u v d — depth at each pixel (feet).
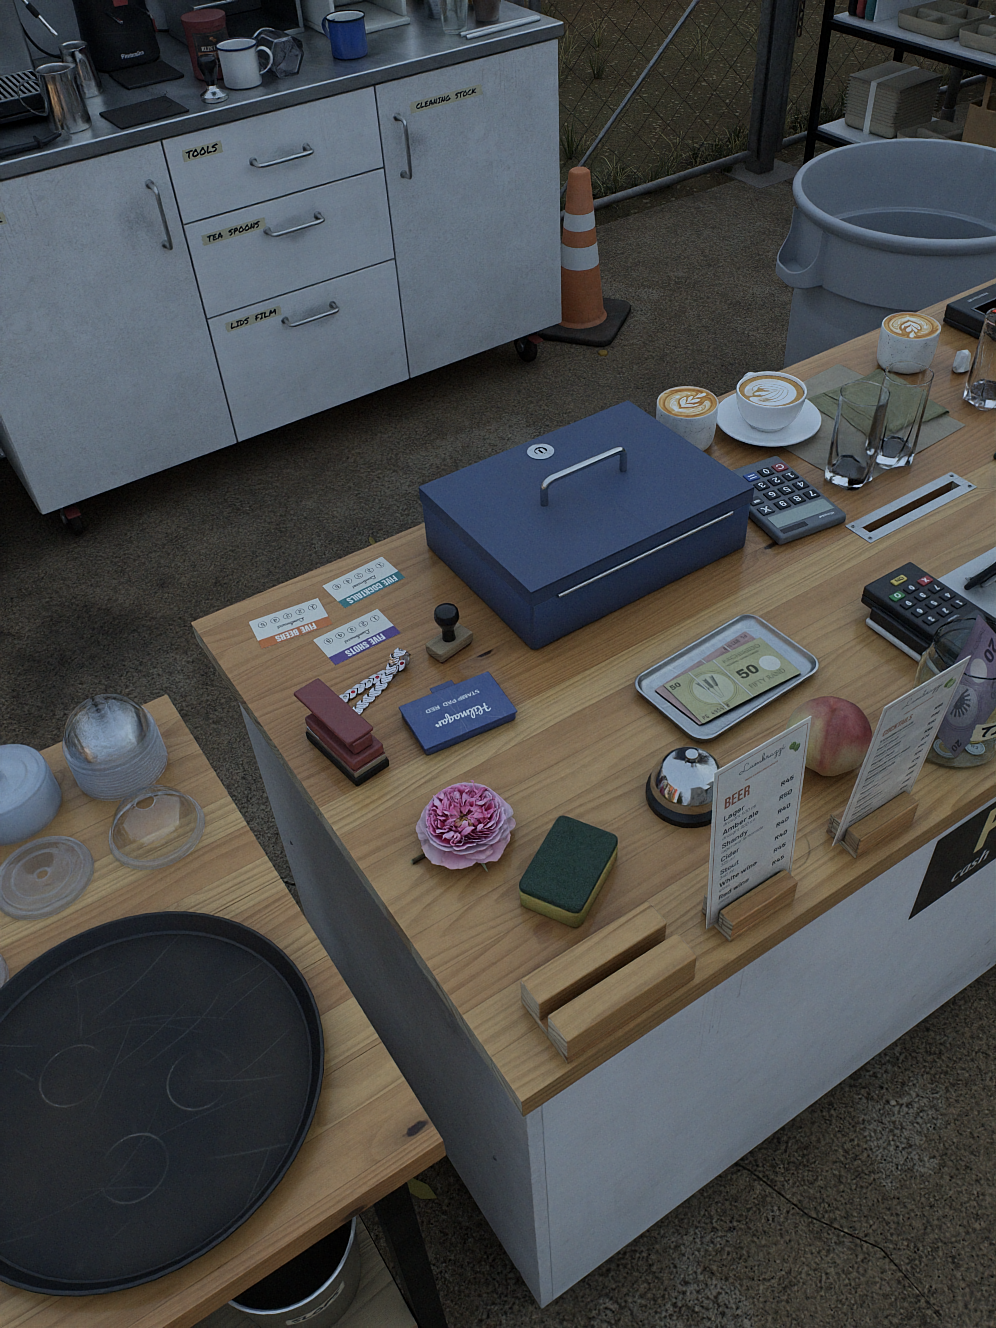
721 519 4.437
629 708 4.053
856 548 4.636
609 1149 3.987
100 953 3.408
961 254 7.077
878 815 3.536
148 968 3.362
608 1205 4.373
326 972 3.344
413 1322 4.011
